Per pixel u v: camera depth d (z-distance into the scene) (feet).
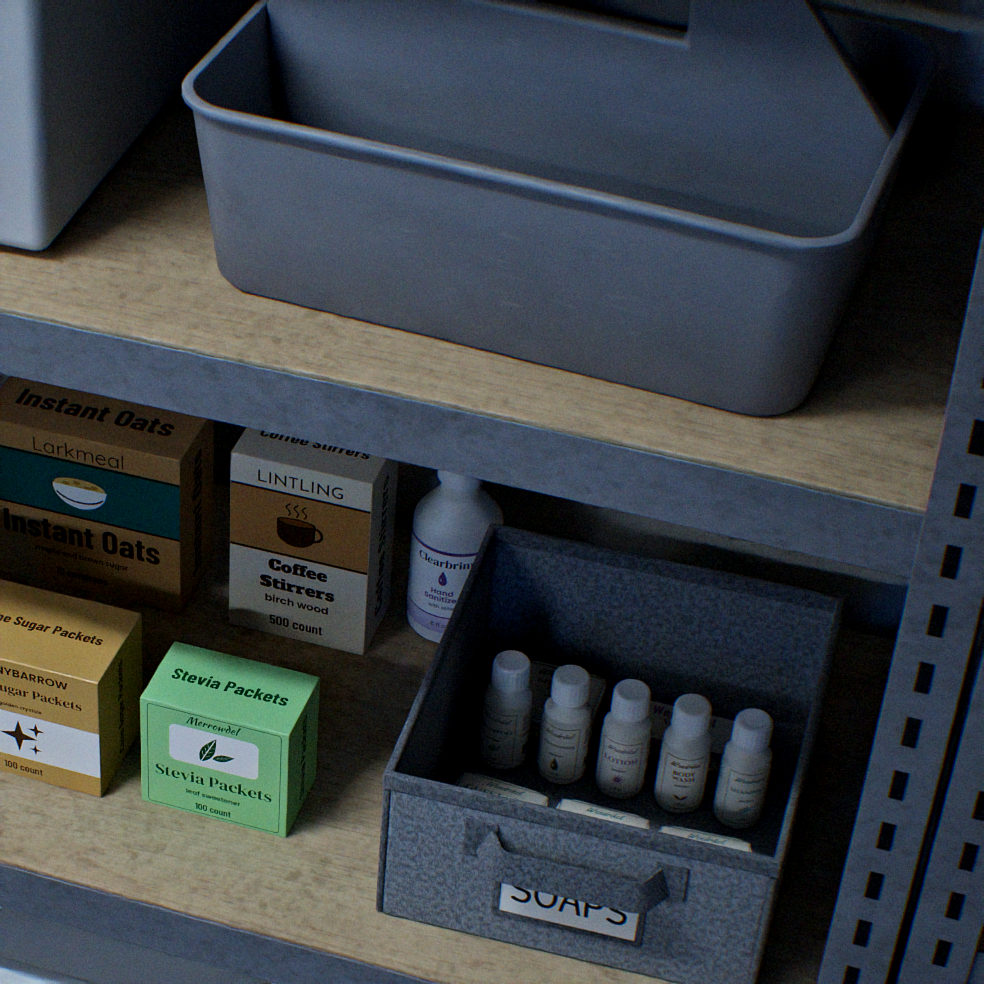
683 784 5.551
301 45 4.685
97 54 4.684
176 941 5.479
